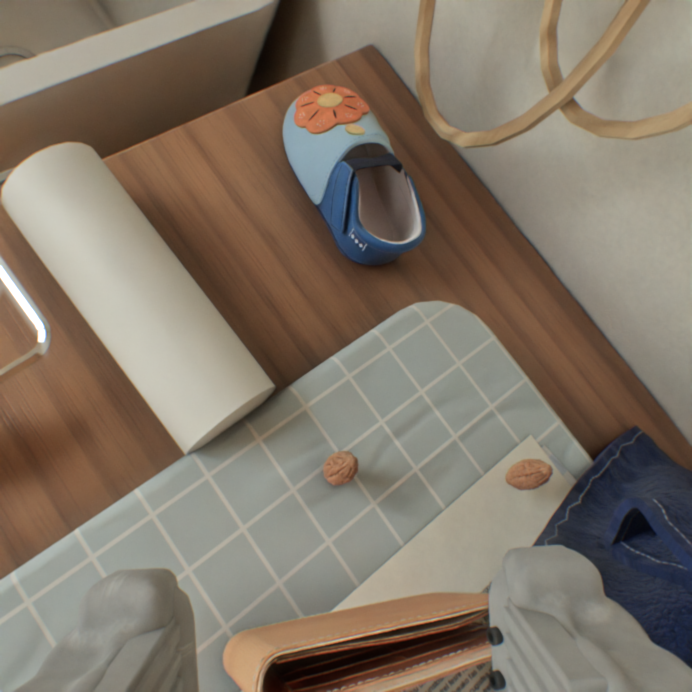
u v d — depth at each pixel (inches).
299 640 8.52
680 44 11.89
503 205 17.62
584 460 14.14
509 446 13.78
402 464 13.00
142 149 15.27
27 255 13.71
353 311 15.31
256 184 15.78
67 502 12.32
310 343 14.73
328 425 12.87
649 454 15.36
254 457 12.27
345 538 12.21
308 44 20.93
